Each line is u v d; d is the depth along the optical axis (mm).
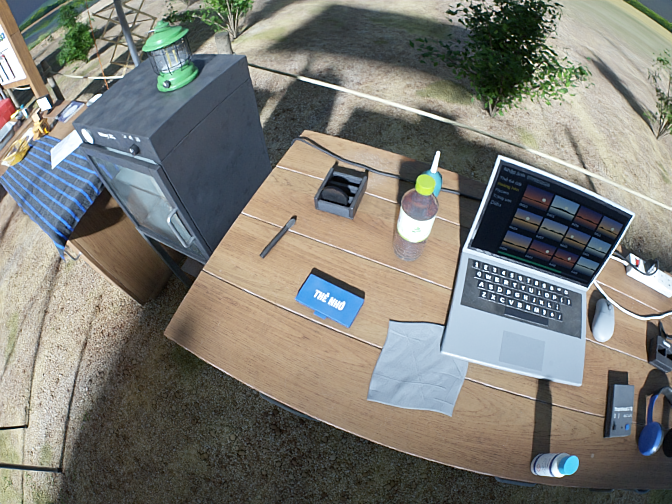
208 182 796
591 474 411
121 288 1230
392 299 651
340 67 2608
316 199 736
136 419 1172
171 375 1299
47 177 933
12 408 1055
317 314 624
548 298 618
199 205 794
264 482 1069
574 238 560
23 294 1485
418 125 2144
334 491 1054
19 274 1569
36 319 1398
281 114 2234
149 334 1398
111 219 1071
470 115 2231
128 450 1084
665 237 1643
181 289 1527
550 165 1970
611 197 1832
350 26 3208
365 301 650
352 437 1176
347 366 583
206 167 765
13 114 1415
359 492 1050
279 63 2696
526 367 546
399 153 1988
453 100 2334
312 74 2547
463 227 739
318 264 695
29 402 1108
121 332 1396
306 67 2625
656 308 593
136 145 590
